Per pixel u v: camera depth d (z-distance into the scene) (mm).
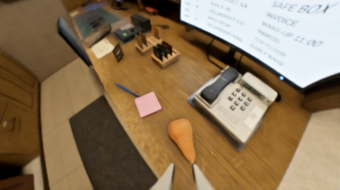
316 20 175
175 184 265
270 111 329
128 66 530
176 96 411
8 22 1052
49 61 1654
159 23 734
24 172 840
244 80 341
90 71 1694
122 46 631
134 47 610
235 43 357
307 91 337
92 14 1004
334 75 193
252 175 244
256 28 272
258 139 291
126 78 489
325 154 240
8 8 1000
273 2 205
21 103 1055
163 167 292
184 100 398
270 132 294
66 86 1588
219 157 286
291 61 236
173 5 840
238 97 340
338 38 171
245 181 240
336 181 217
